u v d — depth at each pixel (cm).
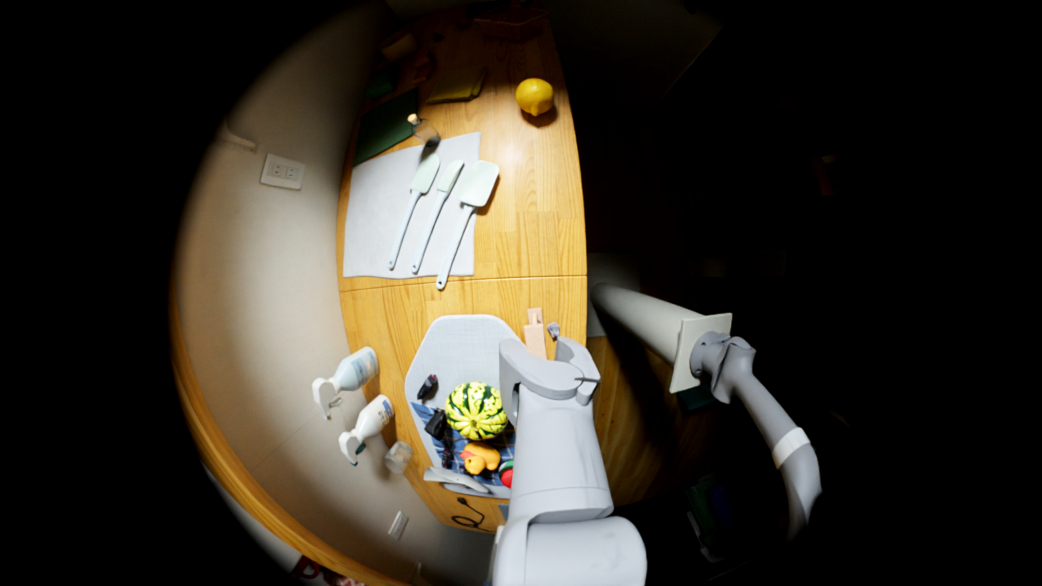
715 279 115.4
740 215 102.1
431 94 29.5
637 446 146.4
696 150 95.7
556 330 39.5
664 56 35.4
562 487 8.6
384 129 32.5
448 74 27.9
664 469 154.8
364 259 39.7
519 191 35.9
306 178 24.0
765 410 12.3
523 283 39.2
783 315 113.2
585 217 114.8
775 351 121.9
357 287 41.2
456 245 37.5
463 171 35.3
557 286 39.0
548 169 34.7
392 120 32.0
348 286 41.3
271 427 14.5
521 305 40.0
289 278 25.3
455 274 39.4
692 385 37.6
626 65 53.1
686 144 95.9
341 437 28.2
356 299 41.8
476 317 37.6
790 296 107.9
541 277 38.9
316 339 33.4
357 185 36.1
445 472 40.1
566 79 76.0
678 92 81.9
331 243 37.8
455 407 33.0
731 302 117.4
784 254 58.9
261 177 11.3
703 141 92.3
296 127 14.1
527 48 26.2
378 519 31.9
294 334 26.6
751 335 121.0
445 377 40.3
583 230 36.7
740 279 113.0
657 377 132.0
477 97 31.2
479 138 33.7
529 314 39.1
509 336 37.8
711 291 117.4
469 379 40.1
